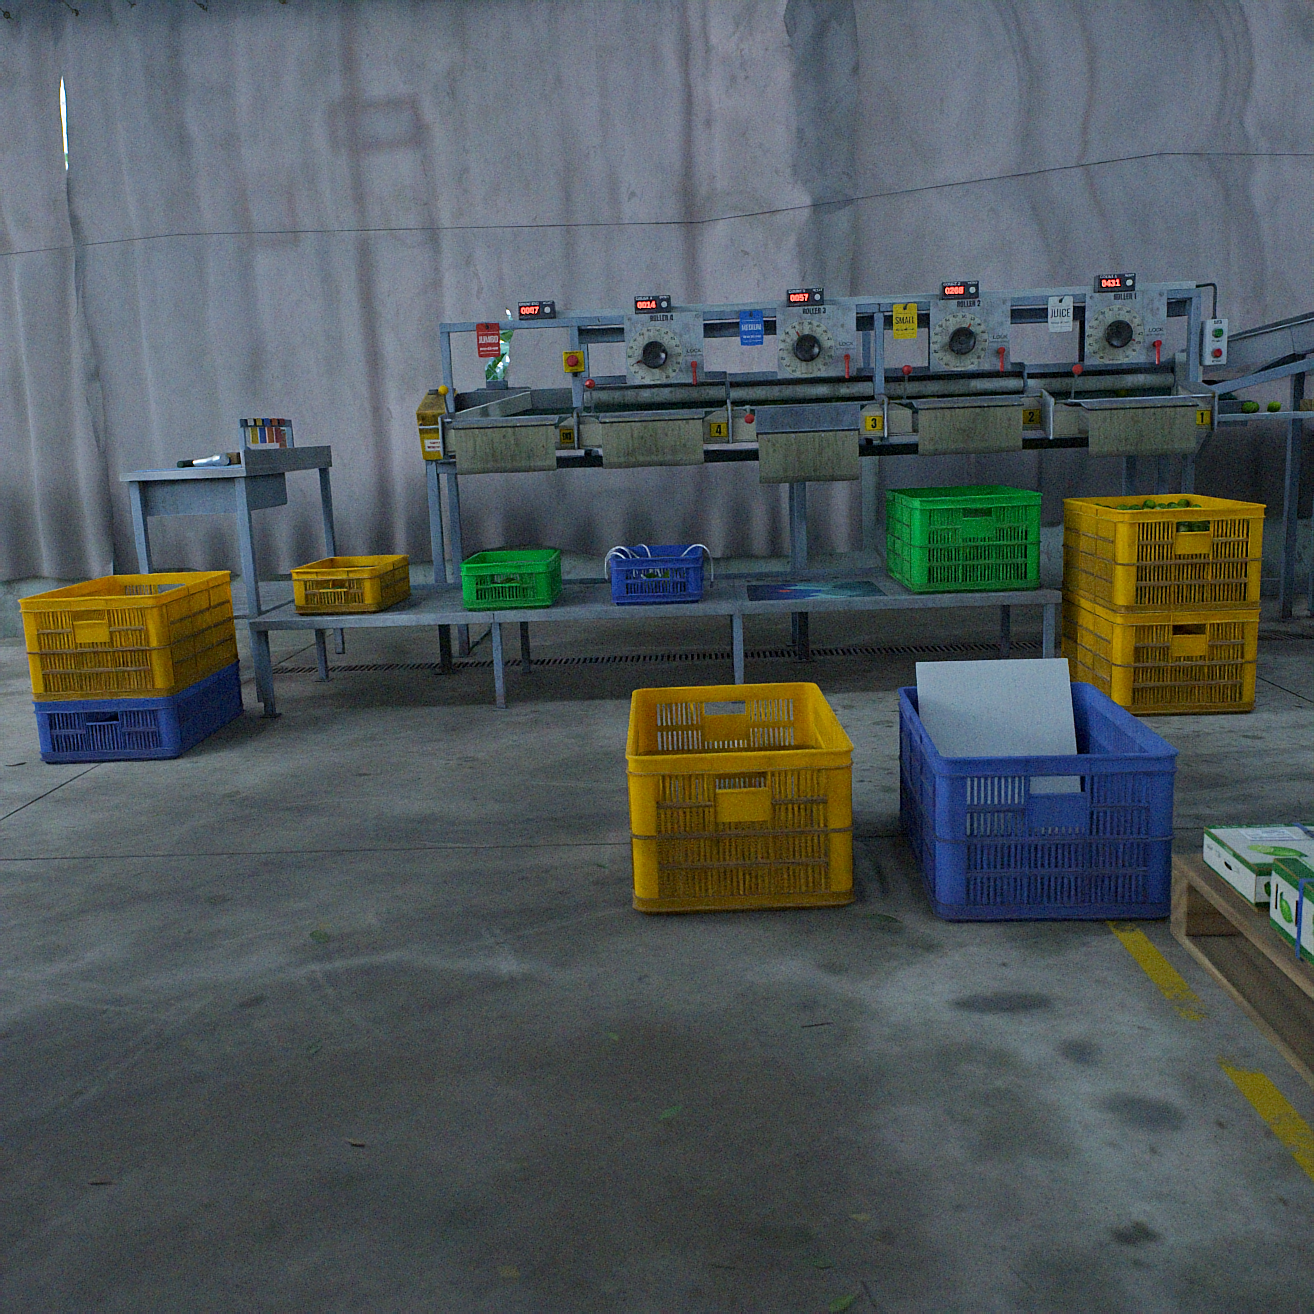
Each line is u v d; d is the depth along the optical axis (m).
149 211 5.668
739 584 4.460
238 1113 1.699
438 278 5.701
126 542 5.982
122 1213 1.488
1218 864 1.988
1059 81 5.455
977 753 2.691
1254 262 5.520
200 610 3.851
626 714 3.966
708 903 2.311
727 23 5.481
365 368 5.753
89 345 5.763
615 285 5.671
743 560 5.963
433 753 3.581
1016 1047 1.787
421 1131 1.636
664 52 5.486
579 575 6.009
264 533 5.927
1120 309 4.181
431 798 3.137
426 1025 1.930
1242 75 5.422
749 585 4.410
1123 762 2.147
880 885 2.427
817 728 2.753
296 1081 1.777
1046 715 2.701
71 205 5.678
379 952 2.211
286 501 4.751
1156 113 5.435
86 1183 1.552
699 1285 1.321
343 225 5.686
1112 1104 1.631
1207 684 3.627
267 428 4.526
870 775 3.176
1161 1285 1.292
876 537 5.917
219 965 2.185
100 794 3.301
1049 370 4.343
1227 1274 1.304
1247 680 3.620
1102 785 2.158
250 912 2.426
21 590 6.134
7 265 5.797
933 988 1.982
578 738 3.684
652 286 5.639
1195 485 5.780
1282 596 5.164
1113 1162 1.505
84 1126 1.683
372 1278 1.354
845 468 4.180
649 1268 1.351
